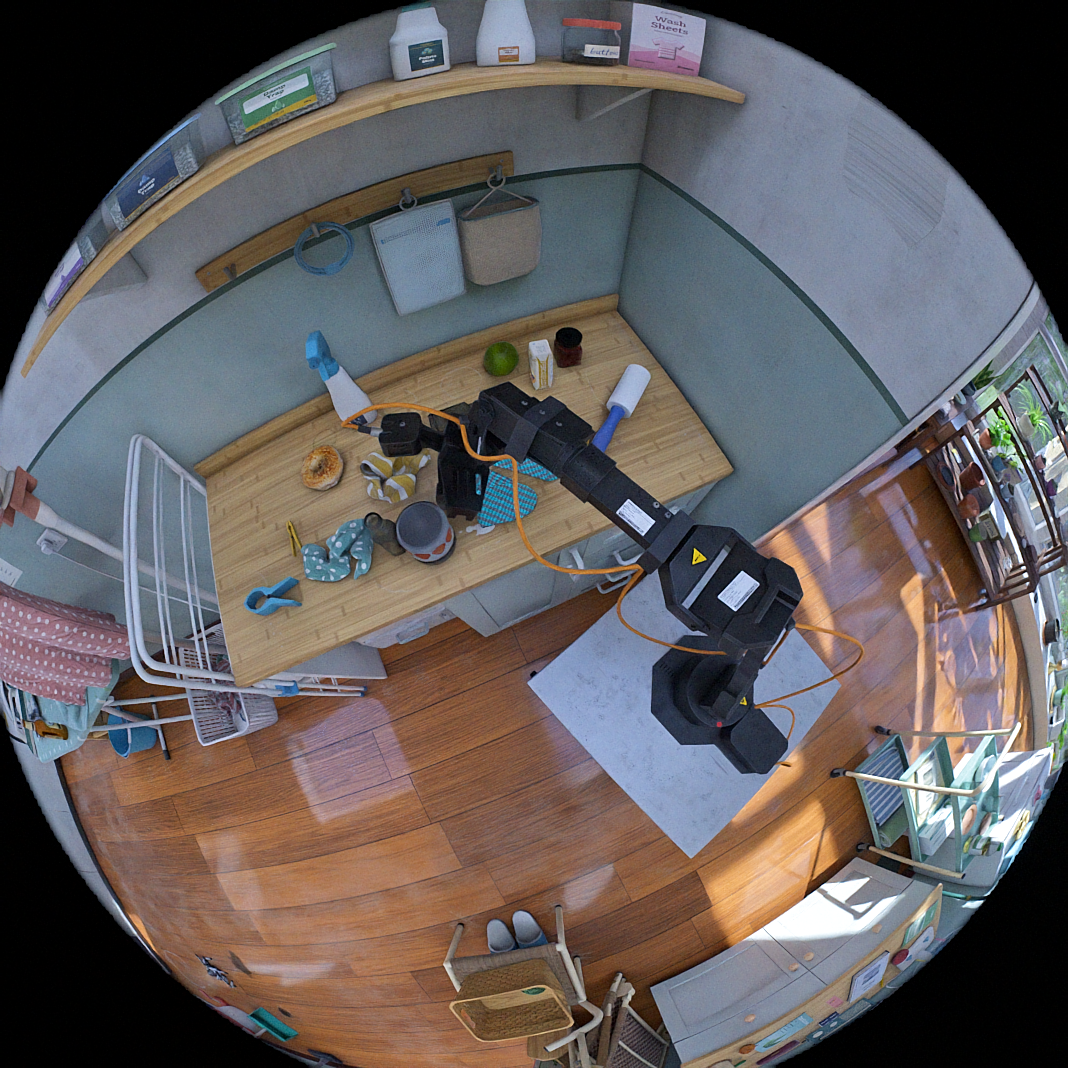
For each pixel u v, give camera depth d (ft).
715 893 3.807
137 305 1.171
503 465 2.452
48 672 1.131
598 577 4.106
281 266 1.552
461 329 2.569
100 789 3.712
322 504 2.391
